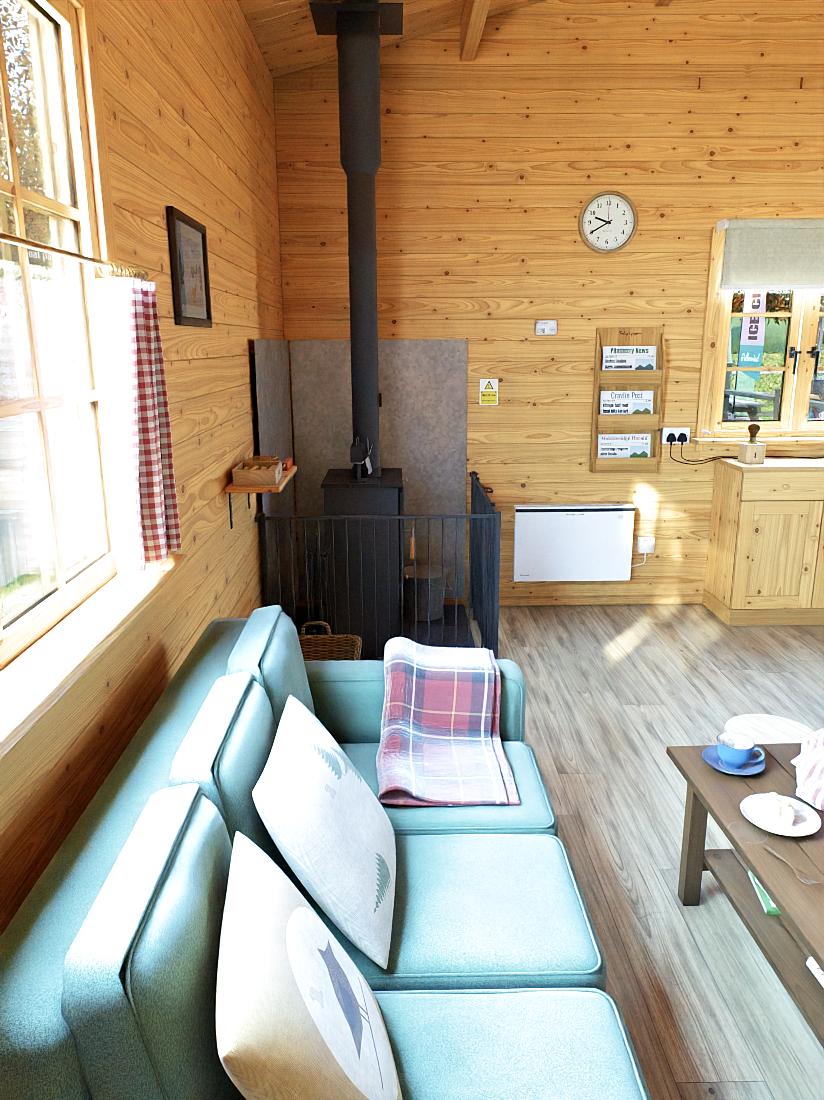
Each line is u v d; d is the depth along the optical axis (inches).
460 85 157.09
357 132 134.76
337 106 157.63
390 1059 43.75
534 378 170.95
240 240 121.87
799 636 162.66
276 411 149.48
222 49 110.31
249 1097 34.11
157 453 63.64
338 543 146.56
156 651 77.47
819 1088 64.21
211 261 102.41
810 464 162.84
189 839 44.08
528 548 176.11
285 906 43.36
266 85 148.47
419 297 166.59
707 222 163.96
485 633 154.20
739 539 164.58
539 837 69.14
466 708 84.50
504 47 155.61
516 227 163.58
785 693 136.35
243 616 121.29
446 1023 50.09
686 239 164.69
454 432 172.34
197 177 95.53
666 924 82.41
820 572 166.58
